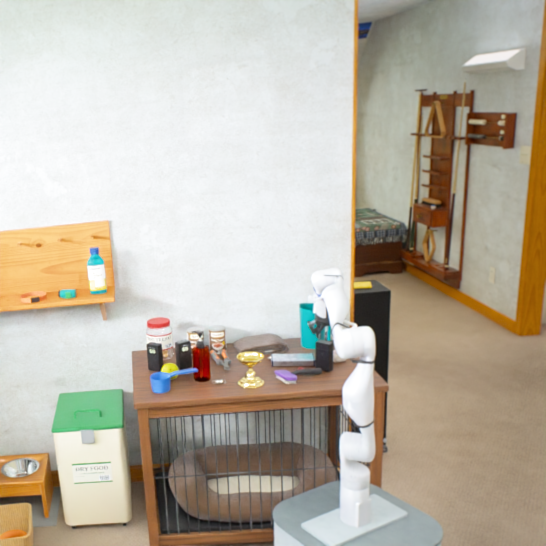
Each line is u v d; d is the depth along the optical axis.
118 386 3.214
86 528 3.023
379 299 3.160
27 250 3.020
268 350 2.896
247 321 3.069
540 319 4.515
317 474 2.811
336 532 2.308
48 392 3.250
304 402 2.546
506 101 4.501
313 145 2.812
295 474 3.016
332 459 3.190
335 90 2.740
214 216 2.932
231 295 3.036
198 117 2.811
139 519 3.043
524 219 4.410
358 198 7.566
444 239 5.566
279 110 2.779
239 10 2.674
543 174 4.231
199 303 3.059
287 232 2.931
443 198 5.495
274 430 3.185
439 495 2.963
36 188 2.951
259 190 2.885
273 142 2.820
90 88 2.806
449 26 5.180
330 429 3.145
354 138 2.784
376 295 3.156
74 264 3.025
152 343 2.839
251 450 3.055
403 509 2.404
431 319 5.066
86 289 3.038
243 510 2.787
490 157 4.757
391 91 6.392
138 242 2.992
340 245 2.932
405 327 4.968
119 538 2.926
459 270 5.308
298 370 2.608
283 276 2.992
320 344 2.636
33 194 2.960
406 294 5.706
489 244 4.870
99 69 2.780
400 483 3.083
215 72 2.752
